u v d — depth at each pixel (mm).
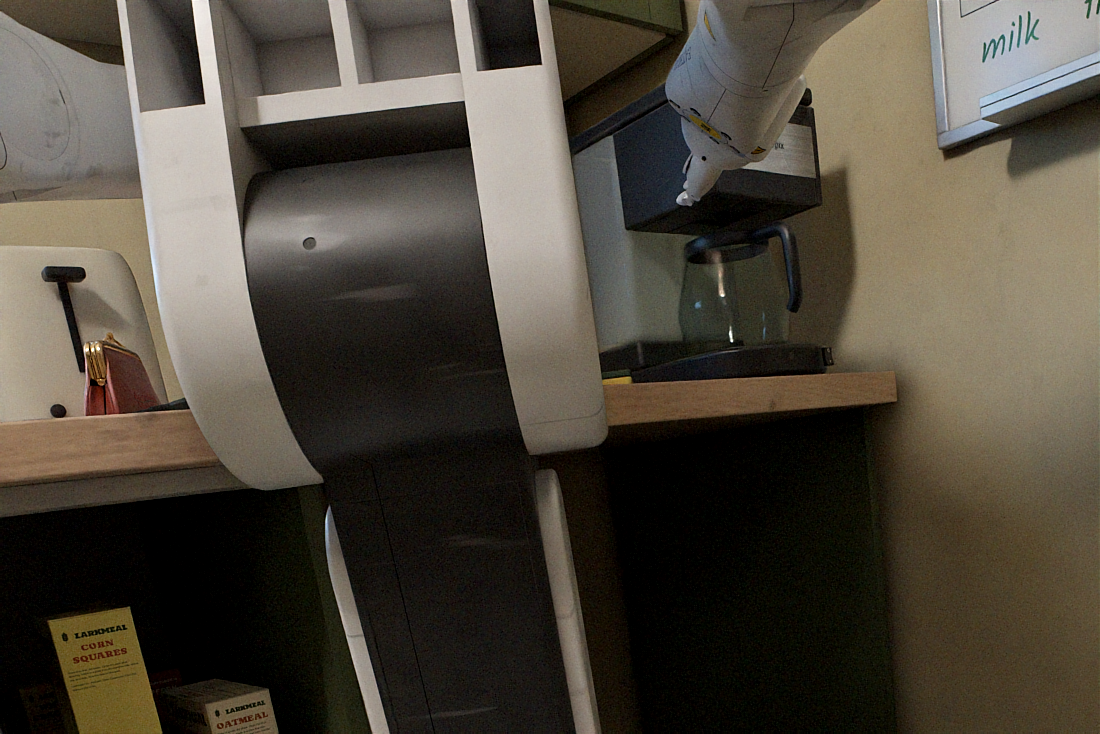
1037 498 1191
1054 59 1031
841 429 1335
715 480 1541
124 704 819
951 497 1279
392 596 536
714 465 1534
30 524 1156
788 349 1161
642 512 1693
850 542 1374
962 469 1257
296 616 897
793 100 771
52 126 524
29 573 1161
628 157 1159
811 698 1508
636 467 1674
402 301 443
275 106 454
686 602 1668
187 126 433
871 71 1204
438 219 442
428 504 518
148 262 1239
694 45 657
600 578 1769
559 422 495
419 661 553
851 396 1215
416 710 564
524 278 445
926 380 1262
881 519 1371
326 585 845
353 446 487
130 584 1235
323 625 853
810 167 1170
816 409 1201
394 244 440
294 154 487
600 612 1777
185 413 716
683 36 1406
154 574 1242
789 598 1488
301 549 846
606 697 1805
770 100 670
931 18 1112
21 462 651
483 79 440
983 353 1194
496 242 442
